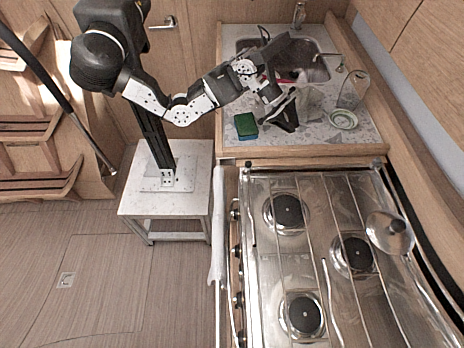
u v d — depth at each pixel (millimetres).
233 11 1159
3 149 1357
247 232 654
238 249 641
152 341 1207
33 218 1575
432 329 540
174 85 1497
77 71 521
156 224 1555
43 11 1147
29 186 1366
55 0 1110
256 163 748
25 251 1458
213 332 1230
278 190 692
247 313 534
